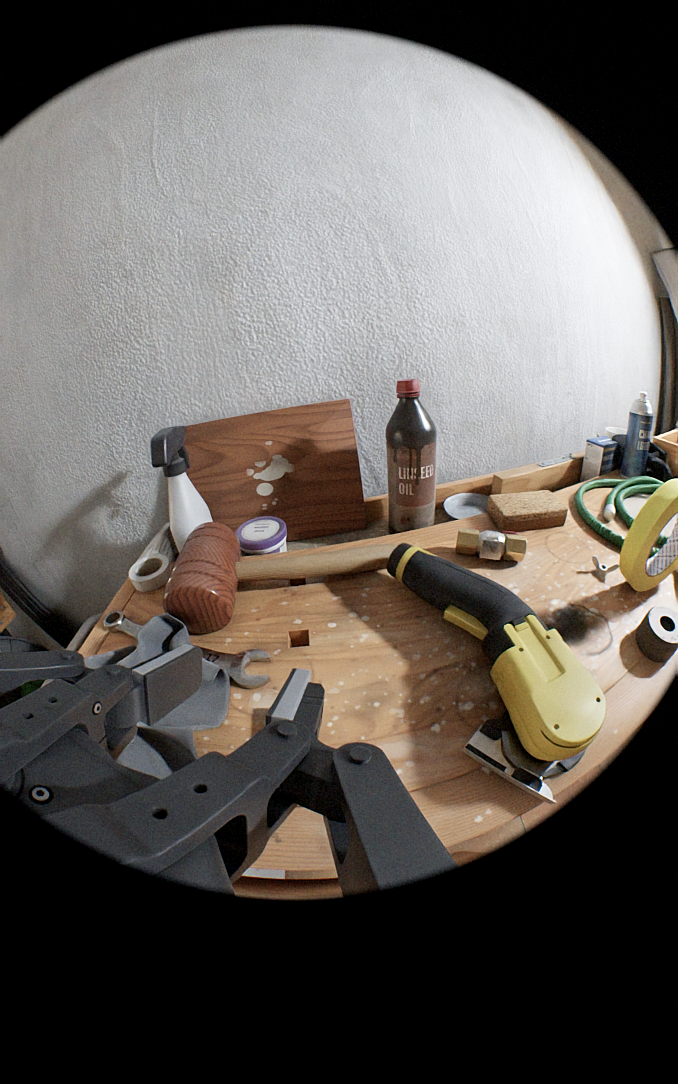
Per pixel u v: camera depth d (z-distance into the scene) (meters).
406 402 0.352
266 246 0.376
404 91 0.226
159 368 0.439
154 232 0.358
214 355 0.434
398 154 0.303
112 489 0.511
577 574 0.192
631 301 0.344
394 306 0.411
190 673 0.089
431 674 0.164
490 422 0.473
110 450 0.484
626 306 0.353
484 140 0.260
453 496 0.463
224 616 0.230
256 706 0.164
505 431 0.480
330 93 0.244
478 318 0.411
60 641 0.621
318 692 0.076
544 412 0.463
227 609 0.231
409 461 0.356
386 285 0.399
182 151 0.297
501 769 0.069
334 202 0.349
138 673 0.067
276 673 0.194
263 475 0.461
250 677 0.186
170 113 0.252
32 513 0.534
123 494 0.514
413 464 0.355
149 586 0.310
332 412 0.451
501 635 0.139
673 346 0.316
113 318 0.407
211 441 0.461
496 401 0.459
